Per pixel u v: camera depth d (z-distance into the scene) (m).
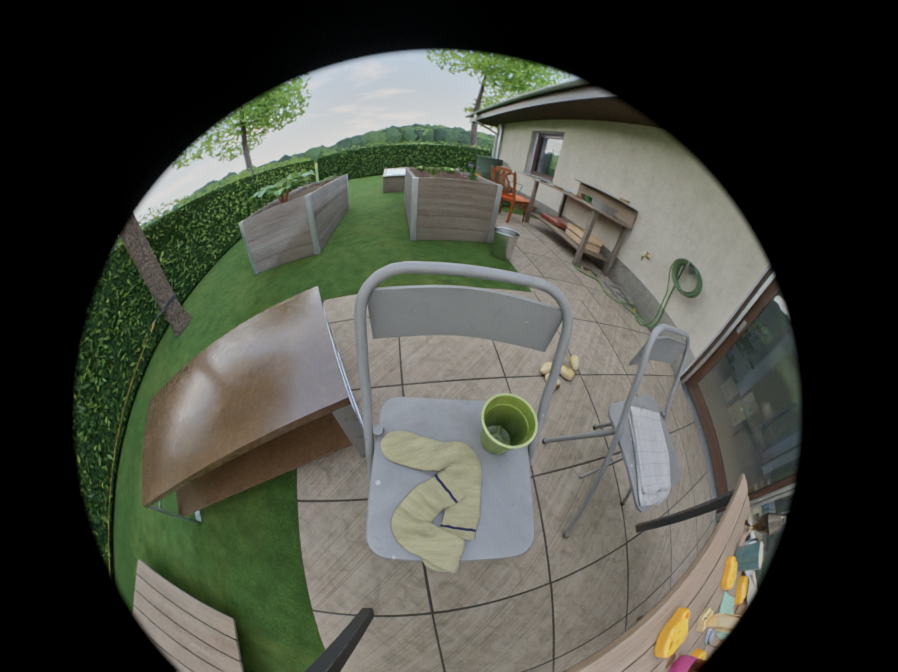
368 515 0.478
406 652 0.610
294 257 1.739
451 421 0.589
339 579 0.751
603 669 0.108
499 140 2.589
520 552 0.457
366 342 0.426
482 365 1.248
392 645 0.624
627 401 0.530
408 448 0.541
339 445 0.841
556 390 1.218
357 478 0.952
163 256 0.812
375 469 0.524
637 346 1.535
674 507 0.911
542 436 1.092
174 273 1.190
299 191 1.844
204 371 0.625
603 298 1.805
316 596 0.695
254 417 0.564
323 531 0.837
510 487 0.525
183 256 1.231
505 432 0.581
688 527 0.825
